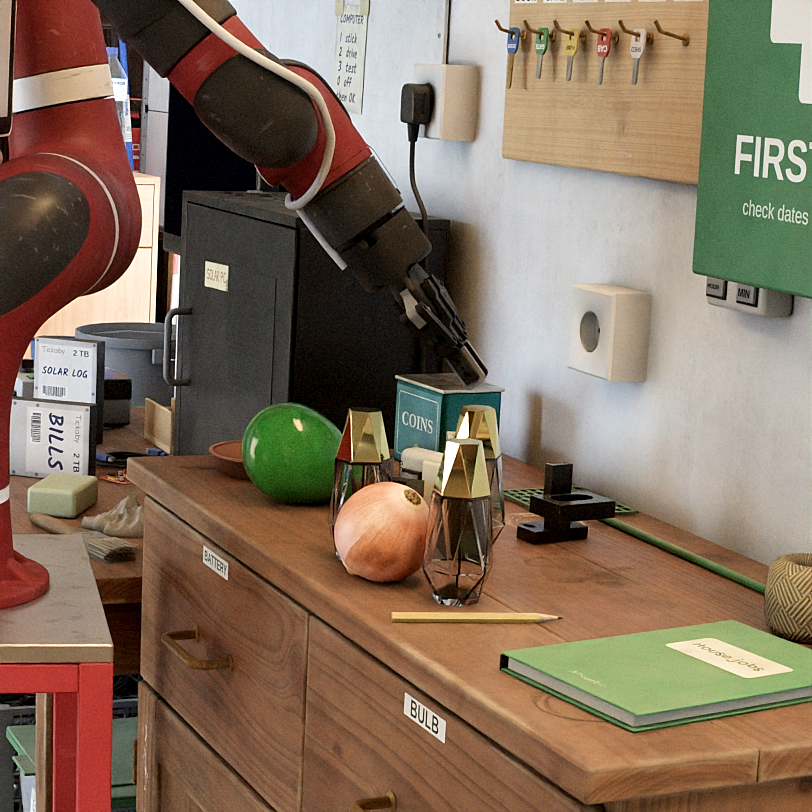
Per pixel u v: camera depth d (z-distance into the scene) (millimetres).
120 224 1800
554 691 1344
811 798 1292
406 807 1472
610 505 1765
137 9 1690
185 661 1818
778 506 1725
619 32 1920
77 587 1812
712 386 1817
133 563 2217
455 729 1393
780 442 1721
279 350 2237
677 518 1876
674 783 1226
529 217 2132
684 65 1816
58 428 2614
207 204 2454
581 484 2042
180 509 1906
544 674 1356
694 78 1801
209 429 2459
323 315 2217
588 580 1657
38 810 2214
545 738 1253
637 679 1339
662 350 1894
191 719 1931
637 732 1272
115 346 3294
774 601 1497
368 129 2518
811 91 1449
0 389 1720
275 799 1724
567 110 2018
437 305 1876
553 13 2039
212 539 1822
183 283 2545
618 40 1922
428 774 1436
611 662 1376
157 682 2029
